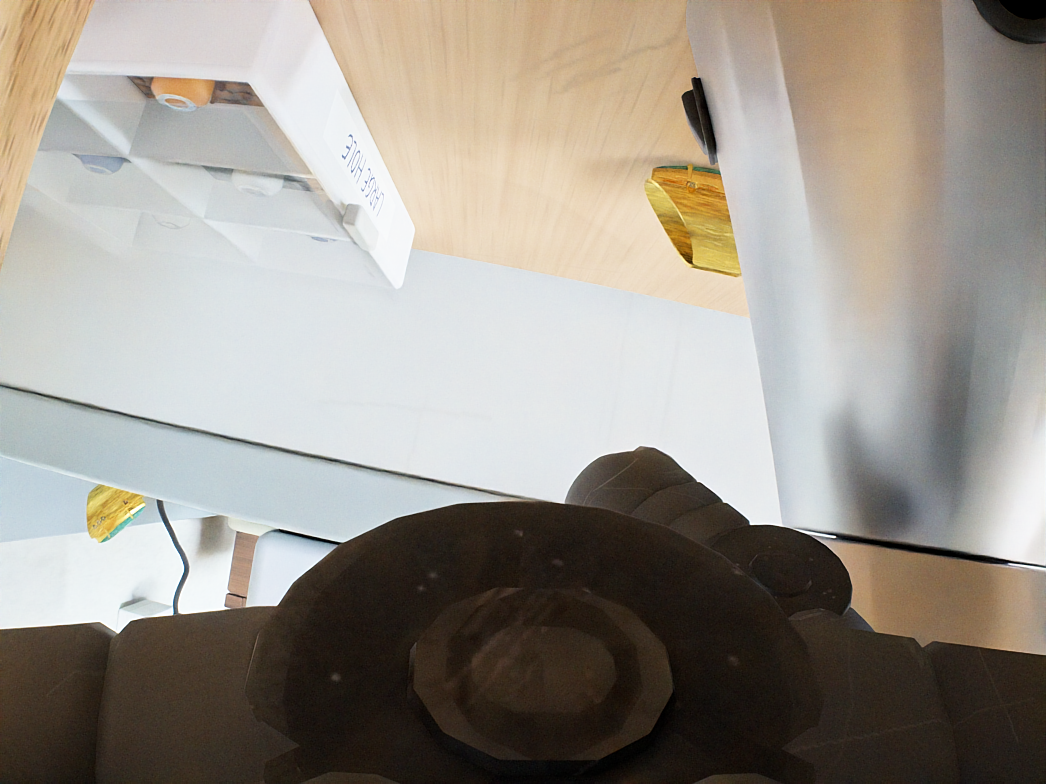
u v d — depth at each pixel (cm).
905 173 8.9
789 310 10.6
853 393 9.8
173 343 34.6
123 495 36.9
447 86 17.9
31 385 34.0
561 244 28.8
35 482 45.3
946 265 8.8
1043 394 8.6
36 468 45.2
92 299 34.5
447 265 35.5
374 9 14.8
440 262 35.5
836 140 9.5
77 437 33.6
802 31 9.6
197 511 79.1
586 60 15.6
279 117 15.0
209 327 34.7
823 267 9.9
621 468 9.7
